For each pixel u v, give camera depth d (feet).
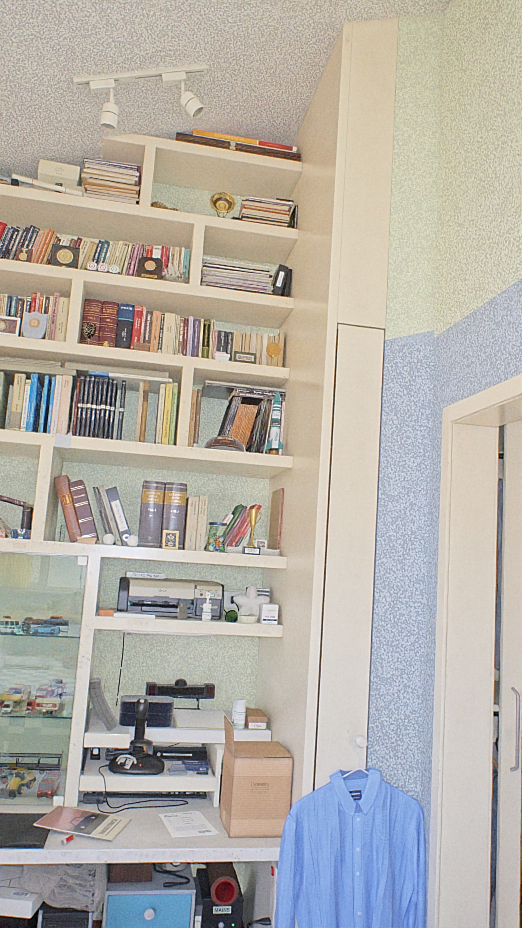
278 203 10.288
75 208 9.699
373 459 8.032
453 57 8.545
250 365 9.806
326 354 8.081
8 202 9.654
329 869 7.223
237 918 8.766
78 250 9.620
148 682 9.818
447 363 7.932
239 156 10.161
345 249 8.295
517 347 6.497
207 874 9.393
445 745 7.200
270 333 10.957
